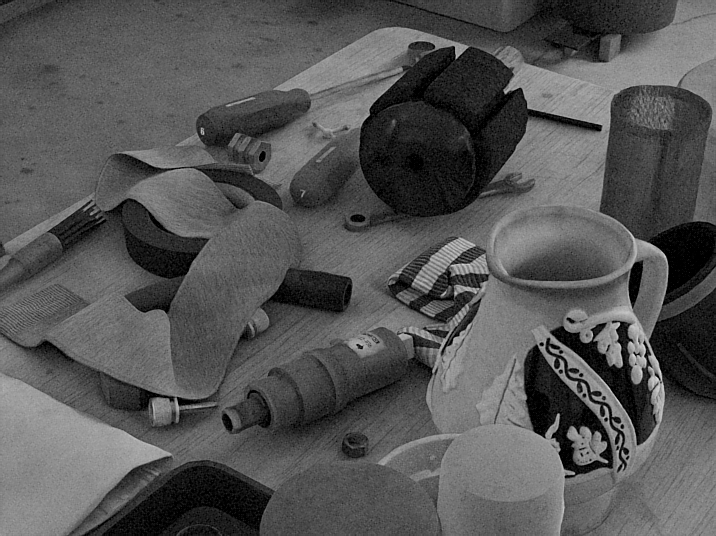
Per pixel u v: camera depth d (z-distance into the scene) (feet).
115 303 2.967
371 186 3.328
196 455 2.695
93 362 2.826
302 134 3.757
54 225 3.368
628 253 2.331
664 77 9.243
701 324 2.685
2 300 3.110
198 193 3.356
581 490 2.377
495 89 3.338
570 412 2.315
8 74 9.171
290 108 3.762
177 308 3.026
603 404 2.320
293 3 10.170
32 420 2.681
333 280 3.059
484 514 1.801
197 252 3.129
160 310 2.922
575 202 3.483
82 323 2.906
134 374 2.772
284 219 3.243
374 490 1.642
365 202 3.472
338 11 10.062
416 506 1.621
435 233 3.358
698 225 2.809
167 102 8.871
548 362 2.301
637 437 2.381
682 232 2.850
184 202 3.331
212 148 3.688
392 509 1.616
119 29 9.767
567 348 2.294
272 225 3.201
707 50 9.593
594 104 3.919
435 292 3.109
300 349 2.975
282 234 3.192
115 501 2.556
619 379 2.339
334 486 1.647
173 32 9.737
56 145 8.396
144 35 9.691
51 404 2.746
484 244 3.320
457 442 1.881
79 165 8.202
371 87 3.990
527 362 2.315
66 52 9.454
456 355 2.416
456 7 9.897
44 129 8.559
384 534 1.583
